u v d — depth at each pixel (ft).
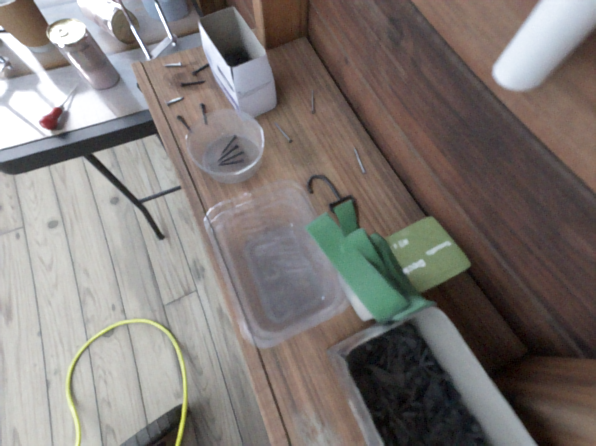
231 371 3.938
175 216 4.772
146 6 2.752
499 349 1.227
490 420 0.930
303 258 1.362
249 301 1.289
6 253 4.551
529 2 0.771
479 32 0.901
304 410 1.143
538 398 0.917
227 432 3.709
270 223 1.429
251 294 1.301
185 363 3.981
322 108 1.697
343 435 1.117
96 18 2.573
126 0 2.902
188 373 3.938
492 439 0.973
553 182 0.875
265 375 1.177
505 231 1.086
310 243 1.390
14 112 2.419
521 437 0.805
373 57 1.374
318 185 1.510
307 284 1.317
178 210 4.812
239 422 3.741
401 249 1.065
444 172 1.233
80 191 4.929
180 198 4.894
